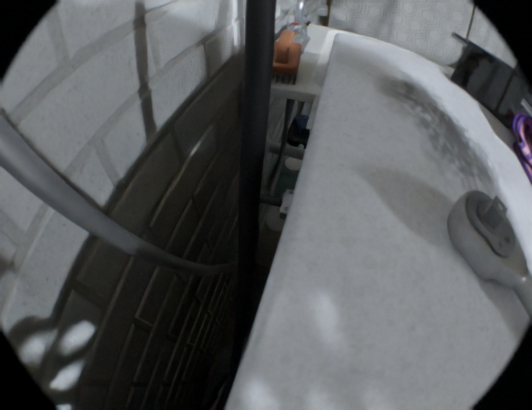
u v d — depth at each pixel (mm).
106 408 235
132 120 240
